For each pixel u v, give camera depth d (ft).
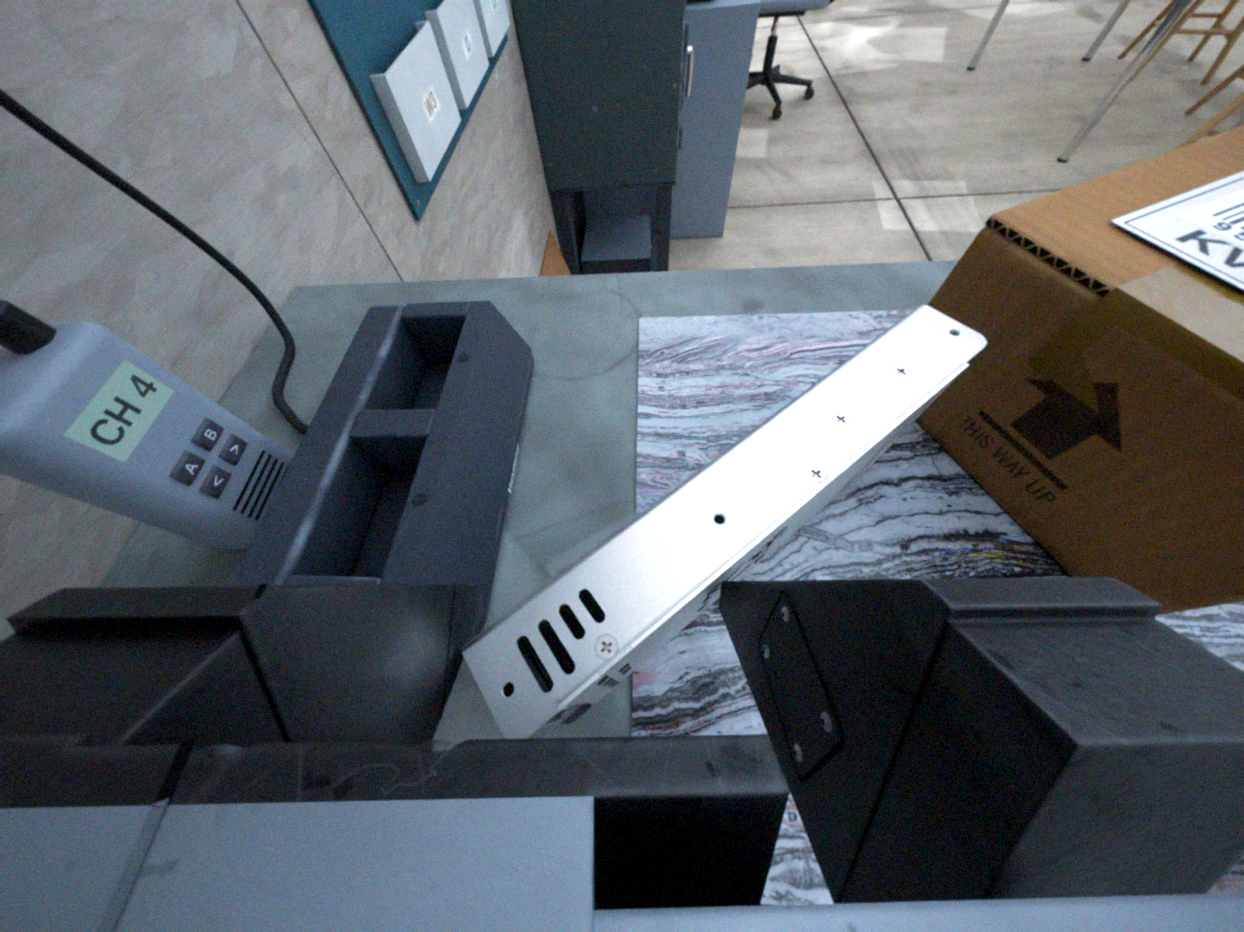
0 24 0.634
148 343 0.822
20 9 0.654
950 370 0.493
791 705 0.285
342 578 0.522
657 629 0.386
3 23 0.637
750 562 0.530
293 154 1.156
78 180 0.721
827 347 0.874
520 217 3.202
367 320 0.771
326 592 0.198
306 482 0.599
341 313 1.073
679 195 5.429
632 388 0.868
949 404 0.689
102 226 0.752
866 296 0.948
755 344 0.895
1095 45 7.524
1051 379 0.541
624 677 0.566
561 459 0.793
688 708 0.568
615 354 0.921
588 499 0.746
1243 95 4.652
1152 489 0.489
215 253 0.856
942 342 0.515
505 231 2.867
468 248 2.280
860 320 0.905
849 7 10.132
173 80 0.864
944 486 0.698
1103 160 6.085
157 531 0.786
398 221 1.642
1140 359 0.457
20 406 0.452
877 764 0.196
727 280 1.015
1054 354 0.528
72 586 0.714
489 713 0.589
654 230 5.496
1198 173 0.550
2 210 0.636
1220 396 0.413
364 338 0.747
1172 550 0.491
